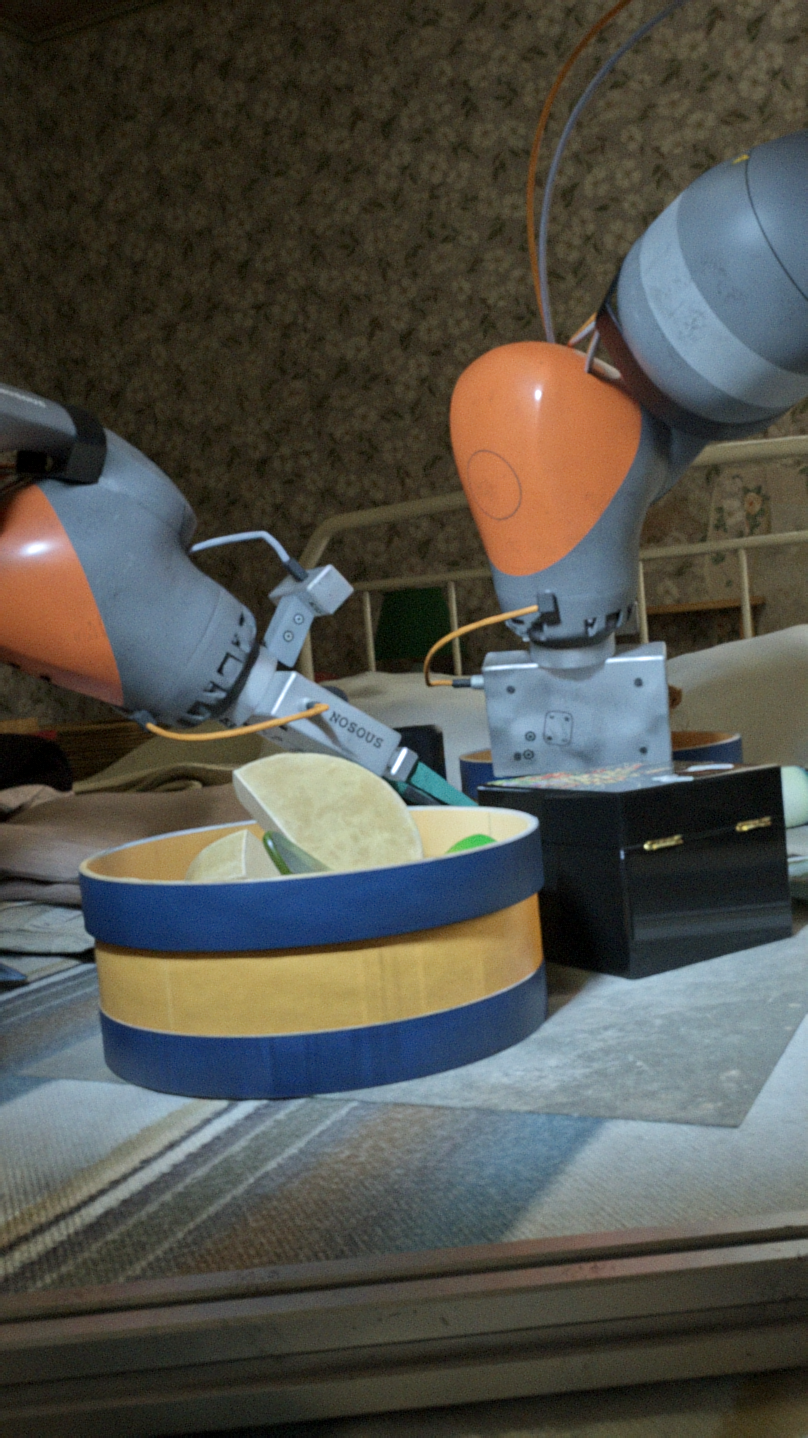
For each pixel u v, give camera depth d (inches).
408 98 135.96
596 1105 22.87
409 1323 13.89
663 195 125.82
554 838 32.52
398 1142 22.07
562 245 130.32
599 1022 27.76
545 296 36.36
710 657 64.81
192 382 149.51
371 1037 24.78
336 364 141.73
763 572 124.59
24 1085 27.12
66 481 33.72
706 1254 14.32
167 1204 20.38
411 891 24.87
